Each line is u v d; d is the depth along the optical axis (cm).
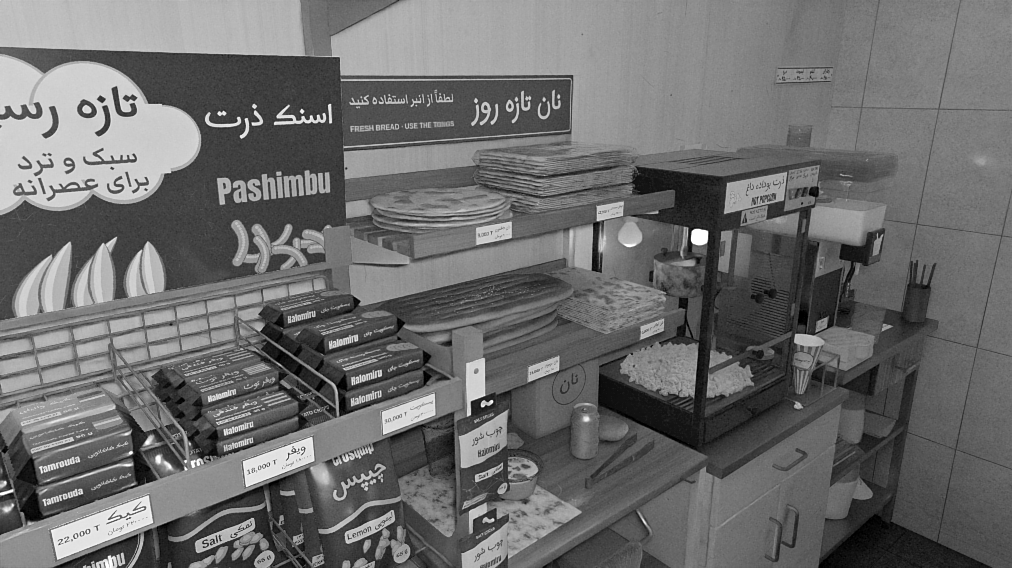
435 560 127.4
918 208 250.2
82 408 78.0
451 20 148.1
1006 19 221.7
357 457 107.7
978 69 229.4
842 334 218.7
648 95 195.6
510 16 158.0
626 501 144.7
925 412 262.2
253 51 123.1
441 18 146.4
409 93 139.2
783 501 191.6
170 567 110.0
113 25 109.0
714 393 176.0
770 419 185.2
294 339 101.1
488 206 124.3
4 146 86.3
